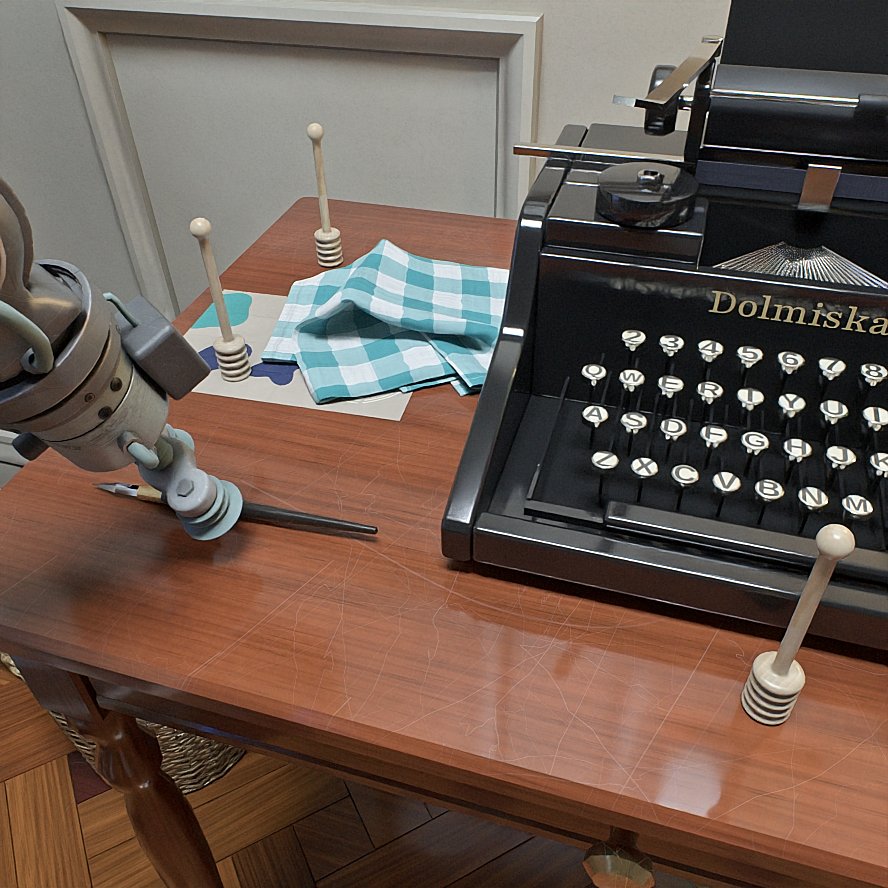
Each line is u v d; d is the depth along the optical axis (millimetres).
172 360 352
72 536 439
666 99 359
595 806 328
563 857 964
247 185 839
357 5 687
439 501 453
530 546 383
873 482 385
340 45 714
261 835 991
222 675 371
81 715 490
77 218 934
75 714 492
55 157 889
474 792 413
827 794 324
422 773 417
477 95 712
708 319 429
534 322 461
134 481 471
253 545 431
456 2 670
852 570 357
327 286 618
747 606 366
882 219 427
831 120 409
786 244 444
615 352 458
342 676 370
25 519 449
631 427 398
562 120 705
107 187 894
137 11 739
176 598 405
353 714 355
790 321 416
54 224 950
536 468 417
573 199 446
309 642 384
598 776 332
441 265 623
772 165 447
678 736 344
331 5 689
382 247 601
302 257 672
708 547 373
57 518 449
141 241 913
